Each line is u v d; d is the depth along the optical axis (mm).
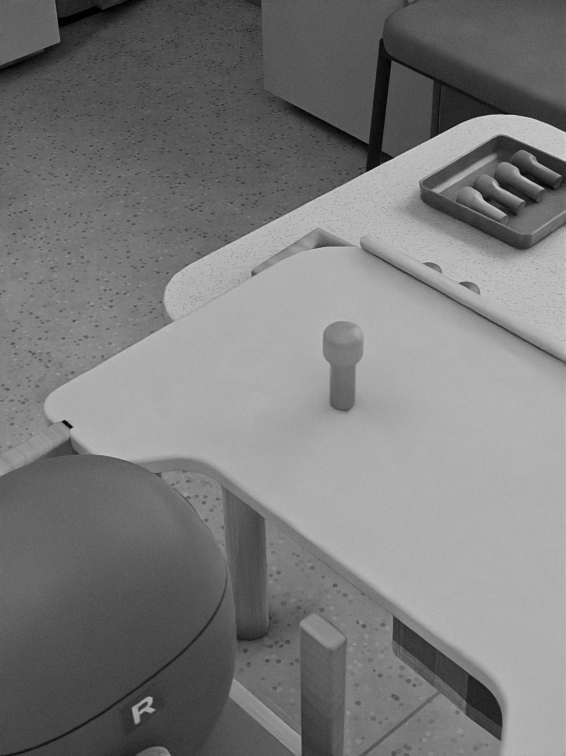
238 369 858
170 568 541
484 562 729
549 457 791
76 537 523
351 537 745
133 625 527
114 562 525
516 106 1793
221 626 574
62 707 515
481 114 2352
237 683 913
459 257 1359
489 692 1140
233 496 1474
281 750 784
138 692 538
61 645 510
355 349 790
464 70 1842
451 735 1528
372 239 950
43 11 2708
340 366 797
